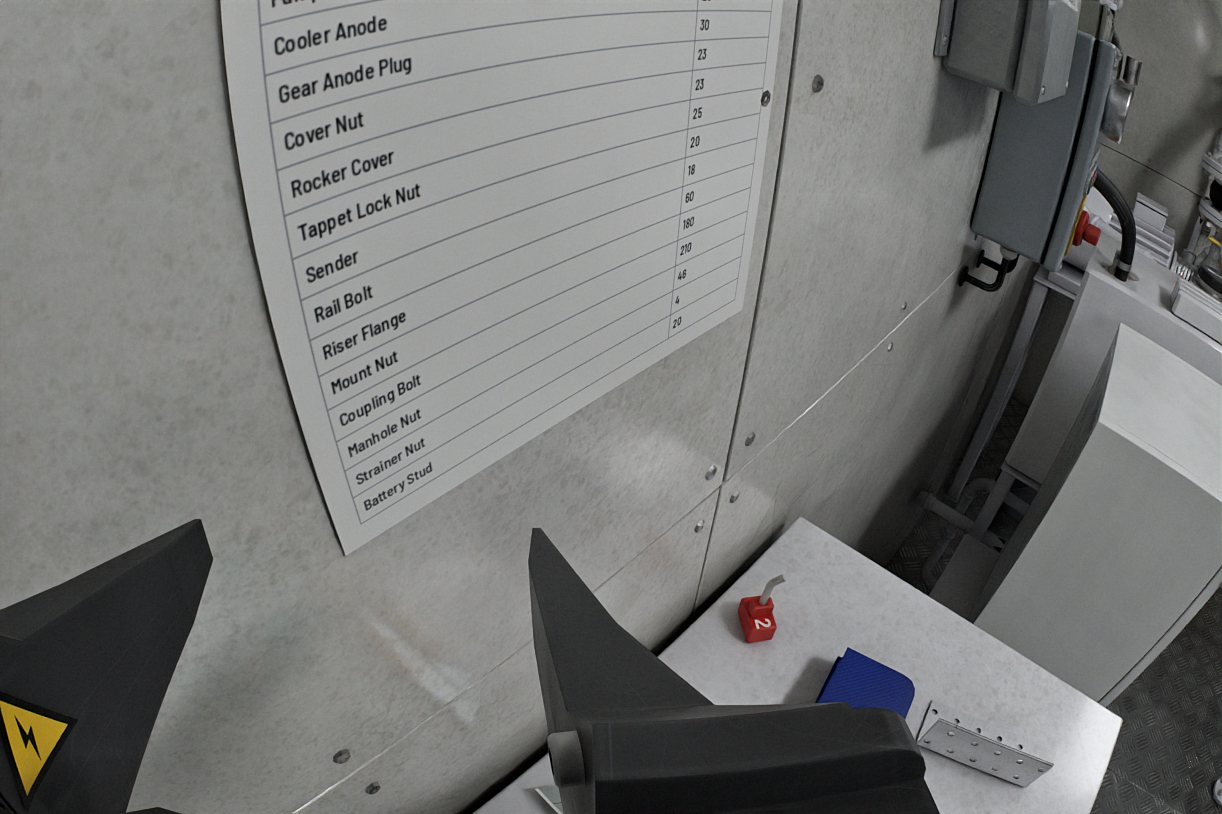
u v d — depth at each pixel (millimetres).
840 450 629
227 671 185
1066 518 668
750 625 466
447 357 201
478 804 398
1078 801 346
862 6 283
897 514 1279
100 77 89
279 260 143
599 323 249
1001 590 778
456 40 148
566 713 71
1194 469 538
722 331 329
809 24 257
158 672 99
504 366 222
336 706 238
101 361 118
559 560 111
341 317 165
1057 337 2047
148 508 143
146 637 97
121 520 137
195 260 127
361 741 261
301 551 192
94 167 98
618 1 177
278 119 125
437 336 194
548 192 198
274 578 187
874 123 354
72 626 78
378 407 189
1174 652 1372
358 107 138
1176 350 769
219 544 166
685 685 75
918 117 405
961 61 383
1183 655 1358
